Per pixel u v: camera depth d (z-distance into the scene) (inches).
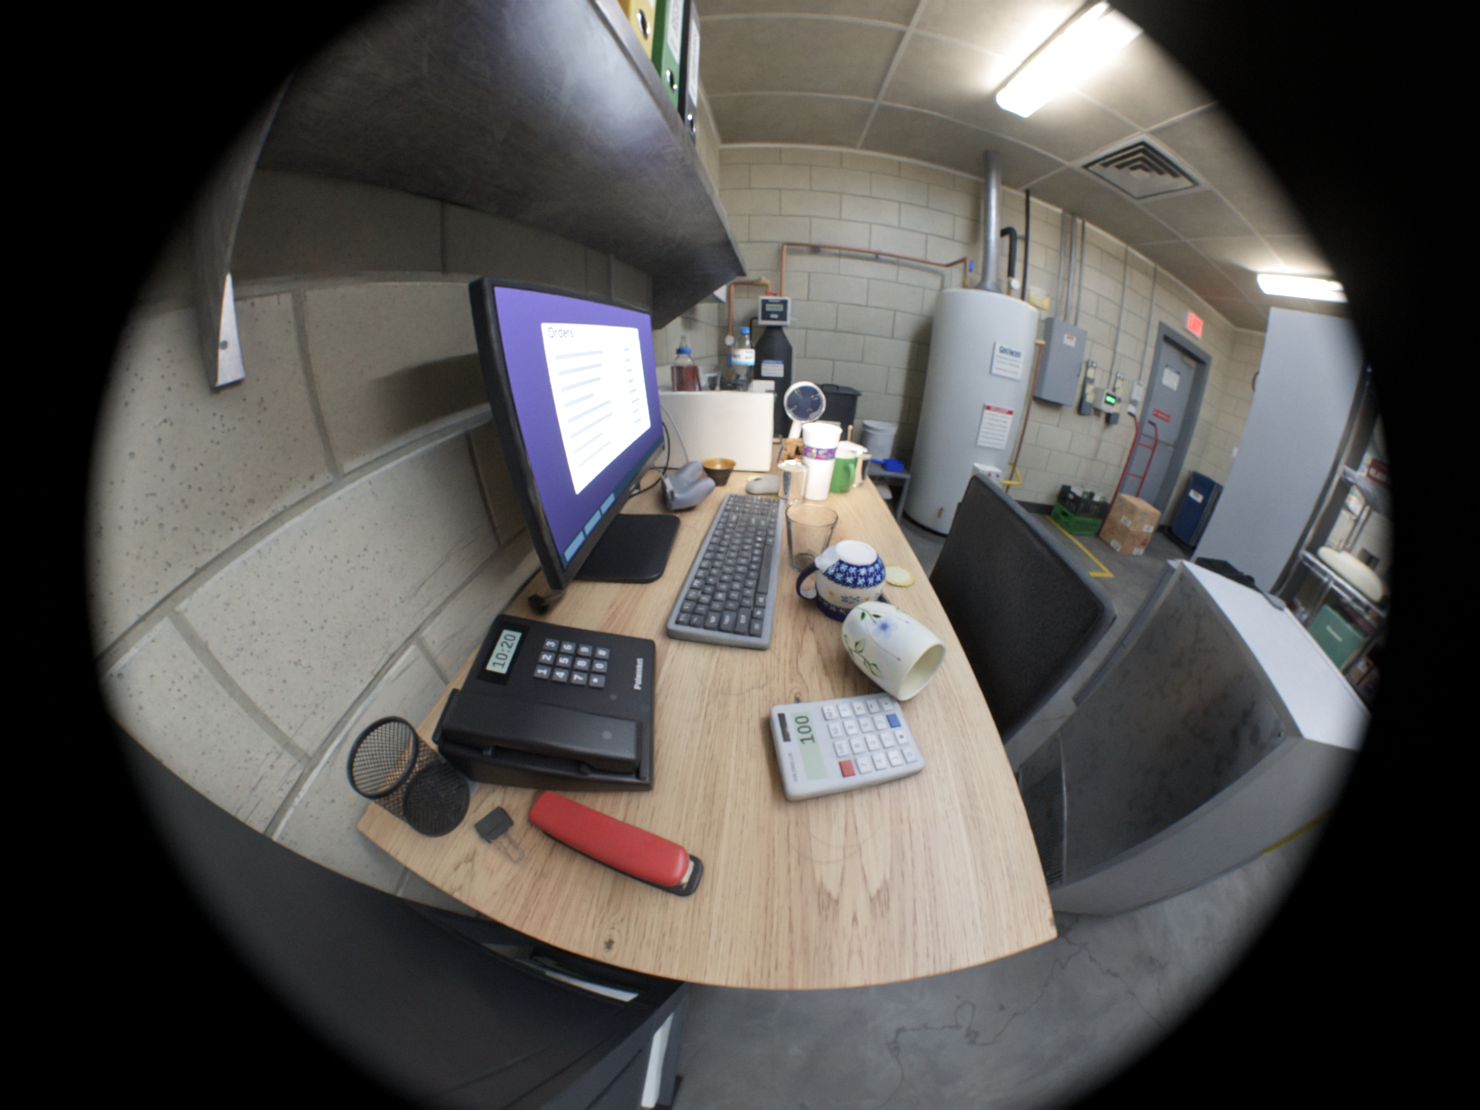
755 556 23.08
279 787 4.30
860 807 10.45
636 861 7.25
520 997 4.18
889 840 9.23
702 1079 8.62
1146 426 80.35
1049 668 13.06
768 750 12.69
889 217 65.08
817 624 18.89
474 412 15.78
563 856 8.49
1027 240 56.60
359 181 4.33
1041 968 12.03
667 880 6.93
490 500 18.13
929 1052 8.57
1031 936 4.92
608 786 10.44
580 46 2.98
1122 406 76.44
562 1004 4.76
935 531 88.40
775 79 31.94
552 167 9.12
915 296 75.78
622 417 20.98
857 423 97.04
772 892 8.04
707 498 32.81
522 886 7.24
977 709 13.52
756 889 8.14
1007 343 56.26
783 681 15.67
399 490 11.63
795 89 34.59
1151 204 25.36
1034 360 77.73
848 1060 9.60
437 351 12.23
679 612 18.18
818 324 83.86
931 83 25.03
